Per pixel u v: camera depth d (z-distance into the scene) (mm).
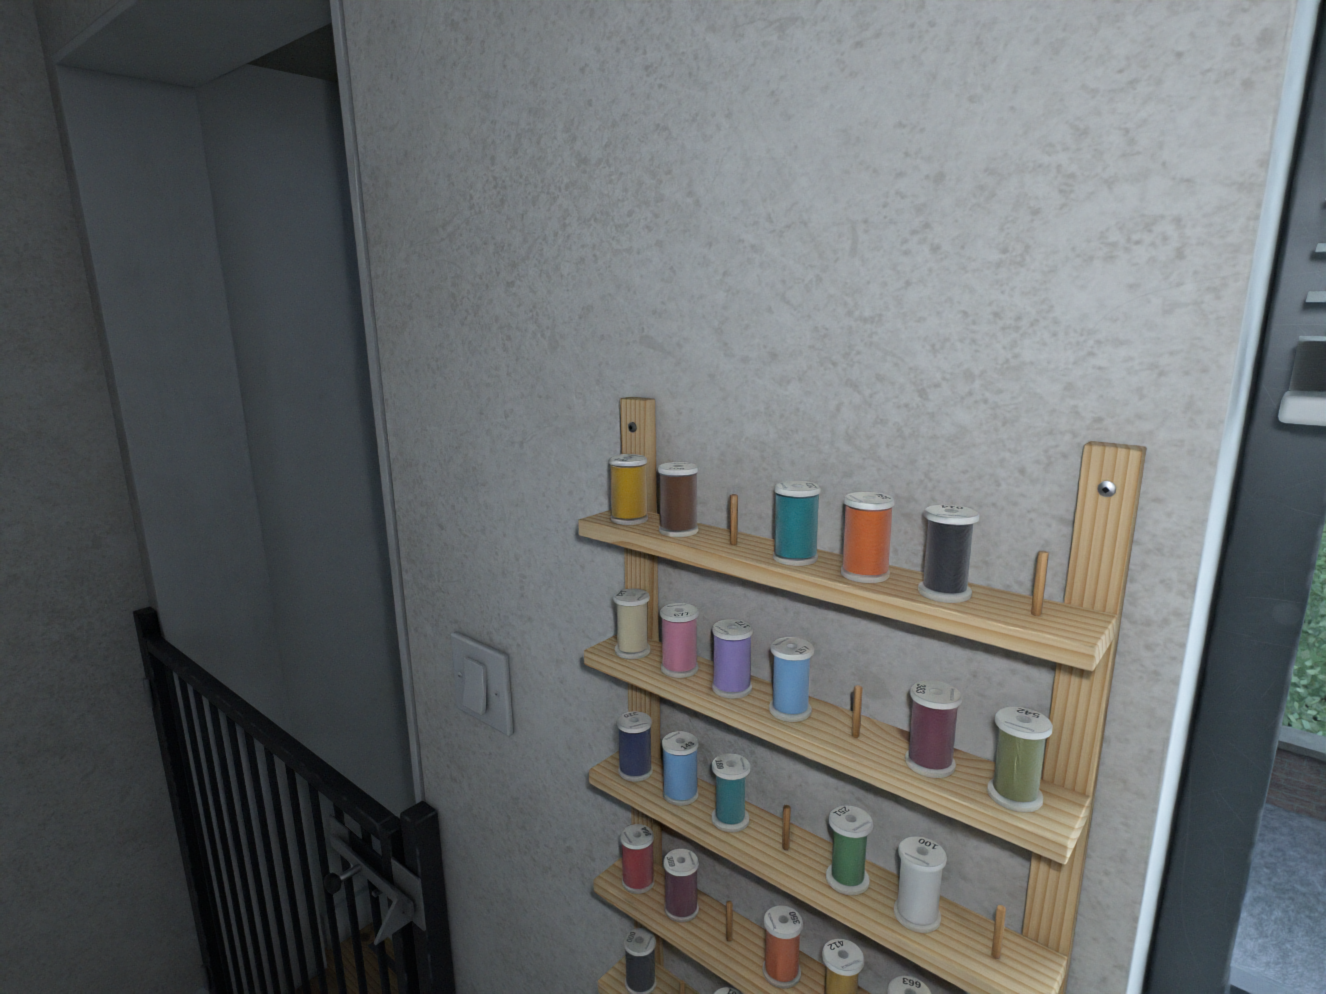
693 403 526
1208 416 340
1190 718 467
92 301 1357
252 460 1614
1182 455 349
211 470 1495
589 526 531
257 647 1616
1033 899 423
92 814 1487
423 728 873
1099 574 368
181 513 1466
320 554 1760
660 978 639
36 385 1322
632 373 557
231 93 1480
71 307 1343
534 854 774
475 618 757
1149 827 390
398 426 779
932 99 388
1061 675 389
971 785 402
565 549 646
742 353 492
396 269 726
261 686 1635
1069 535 387
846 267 435
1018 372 387
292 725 1771
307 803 1830
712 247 491
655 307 531
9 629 1345
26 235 1282
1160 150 332
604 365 574
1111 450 355
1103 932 416
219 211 1495
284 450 1661
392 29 657
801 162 440
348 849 972
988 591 397
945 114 385
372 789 1962
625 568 583
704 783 569
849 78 413
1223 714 458
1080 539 371
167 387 1416
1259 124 309
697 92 475
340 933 1934
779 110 442
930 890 428
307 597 1752
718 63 462
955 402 410
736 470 514
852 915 449
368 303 764
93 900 1512
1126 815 396
